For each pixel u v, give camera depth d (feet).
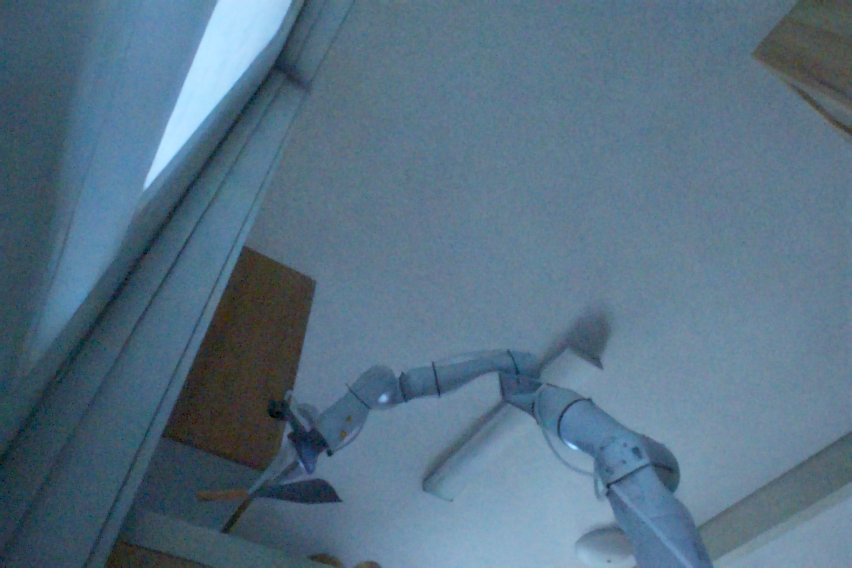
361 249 7.308
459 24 5.758
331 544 11.394
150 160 1.523
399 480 10.177
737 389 8.973
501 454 9.438
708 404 9.164
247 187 3.180
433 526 11.072
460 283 7.650
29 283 1.068
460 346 8.313
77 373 1.784
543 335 8.220
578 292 7.777
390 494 10.422
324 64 4.673
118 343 1.948
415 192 6.851
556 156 6.613
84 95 0.862
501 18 5.731
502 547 11.579
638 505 2.508
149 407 1.881
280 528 11.026
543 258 7.440
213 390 4.504
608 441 2.825
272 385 4.887
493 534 11.284
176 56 1.220
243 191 3.129
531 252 7.382
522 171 6.716
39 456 1.547
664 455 2.731
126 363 1.951
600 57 5.970
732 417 9.366
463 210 7.005
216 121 2.713
